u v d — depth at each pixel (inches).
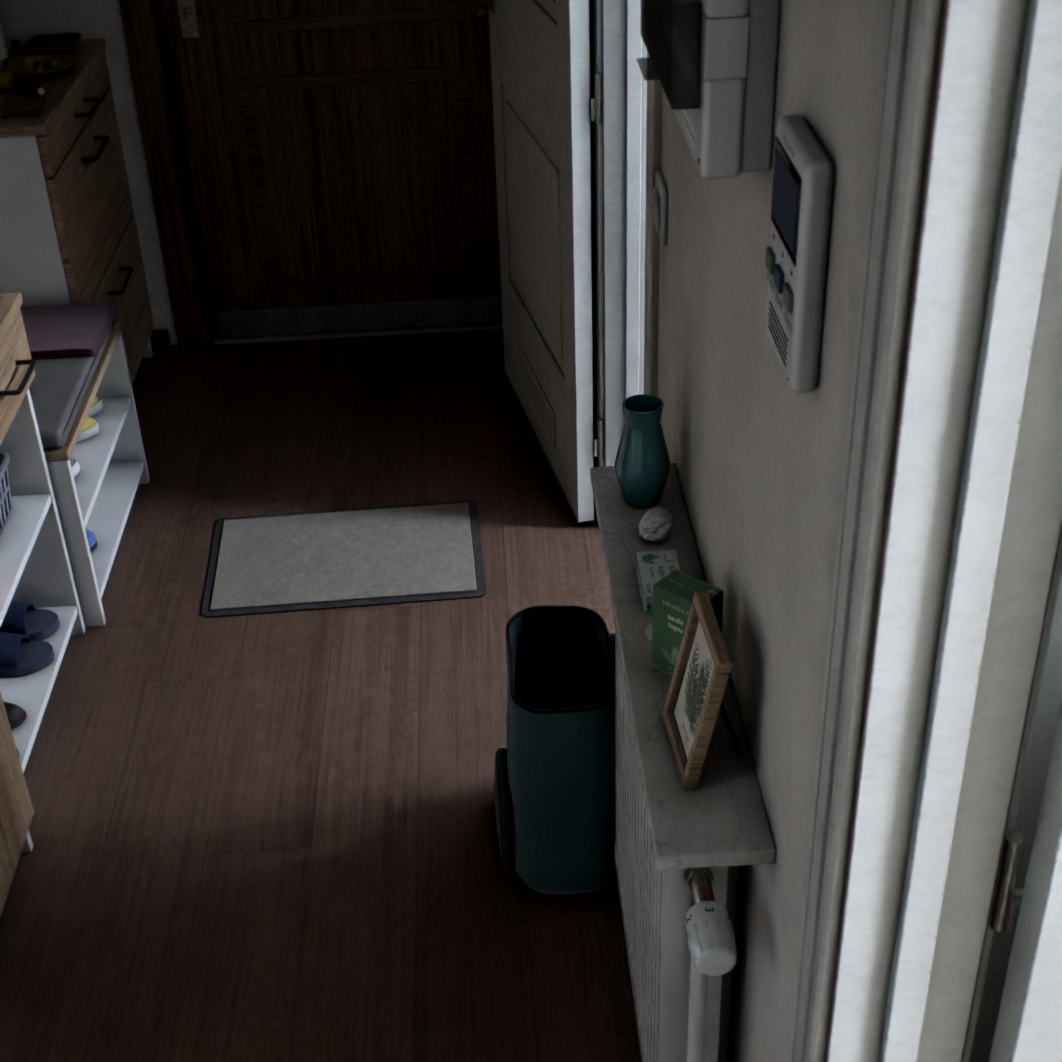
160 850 109.88
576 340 132.86
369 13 161.18
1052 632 51.06
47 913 105.19
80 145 148.07
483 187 172.07
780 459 56.42
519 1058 93.36
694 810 63.65
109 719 122.68
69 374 132.09
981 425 39.35
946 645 43.19
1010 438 39.59
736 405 65.59
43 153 136.59
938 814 46.72
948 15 34.16
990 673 44.40
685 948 70.01
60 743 120.43
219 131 167.63
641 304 131.04
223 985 99.17
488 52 163.95
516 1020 95.79
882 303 38.93
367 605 134.36
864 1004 52.04
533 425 157.90
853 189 43.47
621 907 95.46
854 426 42.11
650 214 88.97
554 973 98.81
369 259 176.00
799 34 49.38
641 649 73.09
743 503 65.15
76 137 146.73
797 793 56.61
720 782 65.02
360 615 133.25
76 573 130.49
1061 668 51.91
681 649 66.51
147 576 139.88
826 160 45.39
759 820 62.99
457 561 139.08
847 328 45.06
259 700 123.89
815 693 52.42
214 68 163.91
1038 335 38.53
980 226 36.89
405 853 108.55
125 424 150.33
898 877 48.79
